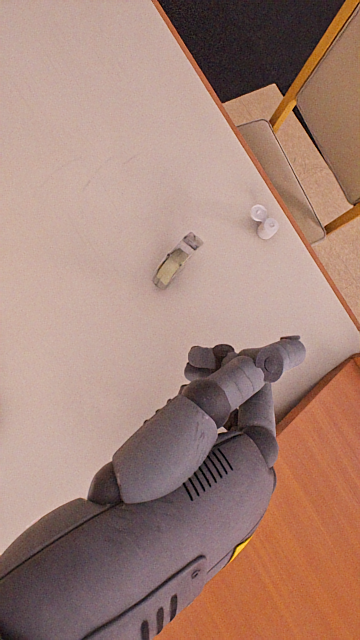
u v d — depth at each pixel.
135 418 0.381
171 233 0.434
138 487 0.085
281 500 0.328
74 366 0.378
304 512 0.334
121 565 0.073
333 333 0.455
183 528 0.082
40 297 0.385
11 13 0.447
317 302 0.459
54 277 0.393
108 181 0.430
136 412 0.382
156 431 0.096
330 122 0.697
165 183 0.446
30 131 0.421
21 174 0.408
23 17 0.450
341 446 0.383
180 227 0.438
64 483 0.354
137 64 0.473
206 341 0.416
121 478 0.087
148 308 0.409
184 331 0.412
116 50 0.470
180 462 0.090
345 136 0.679
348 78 0.627
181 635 0.254
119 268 0.411
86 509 0.083
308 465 0.355
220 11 1.494
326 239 1.384
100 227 0.416
